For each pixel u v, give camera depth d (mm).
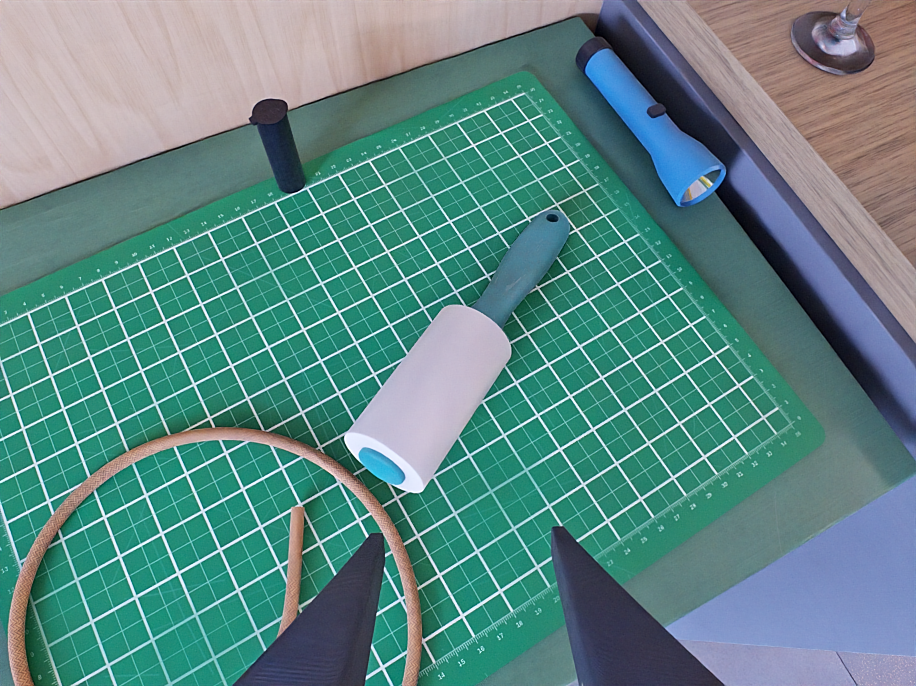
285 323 427
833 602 607
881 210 419
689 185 452
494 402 412
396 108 508
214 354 416
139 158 479
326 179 474
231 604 358
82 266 436
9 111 400
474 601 365
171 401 402
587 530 384
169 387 406
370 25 473
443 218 466
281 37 447
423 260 451
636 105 484
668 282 454
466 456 398
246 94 475
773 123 460
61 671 340
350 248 452
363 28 473
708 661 1135
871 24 490
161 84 435
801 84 460
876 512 504
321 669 137
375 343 425
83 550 365
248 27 429
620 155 501
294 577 358
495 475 394
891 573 515
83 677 339
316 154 487
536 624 362
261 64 459
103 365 409
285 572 366
